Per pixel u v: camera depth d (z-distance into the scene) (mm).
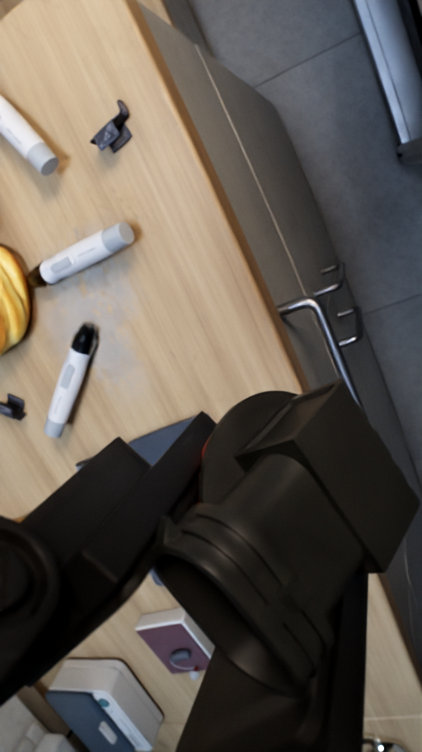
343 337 722
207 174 297
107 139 280
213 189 299
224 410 359
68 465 424
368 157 1043
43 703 628
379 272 1142
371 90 983
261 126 679
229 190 389
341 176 1075
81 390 386
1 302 333
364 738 479
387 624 407
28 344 381
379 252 1123
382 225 1096
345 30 946
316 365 479
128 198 312
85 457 414
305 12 950
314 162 1078
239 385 348
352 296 1076
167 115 284
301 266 582
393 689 442
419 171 1026
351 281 1169
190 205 304
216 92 475
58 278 332
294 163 906
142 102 284
